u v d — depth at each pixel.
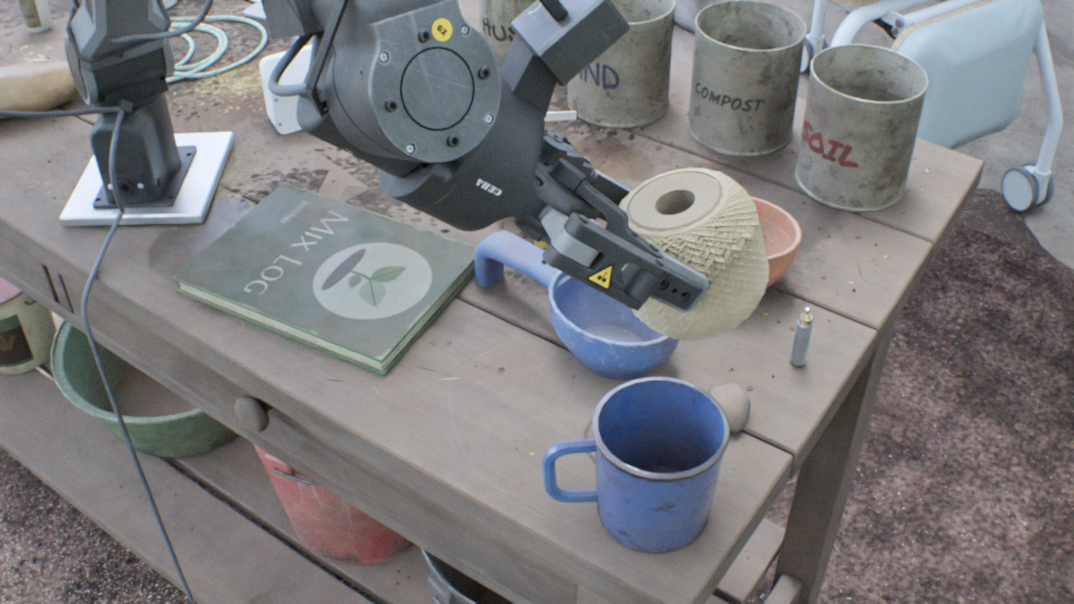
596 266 0.509
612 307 0.846
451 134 0.434
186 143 1.043
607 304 0.846
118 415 0.962
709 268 0.569
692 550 0.691
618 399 0.694
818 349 0.830
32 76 1.085
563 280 0.823
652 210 0.591
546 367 0.820
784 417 0.777
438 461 0.751
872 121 0.903
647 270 0.515
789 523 1.356
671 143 1.049
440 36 0.425
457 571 1.288
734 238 0.570
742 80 0.981
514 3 1.084
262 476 1.519
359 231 0.924
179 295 0.889
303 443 0.935
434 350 0.836
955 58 1.784
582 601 0.771
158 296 0.888
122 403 1.623
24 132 1.093
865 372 1.151
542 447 0.760
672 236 0.568
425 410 0.788
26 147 1.070
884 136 0.912
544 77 0.509
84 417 1.606
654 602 0.665
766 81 0.980
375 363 0.816
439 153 0.433
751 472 0.739
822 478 1.277
